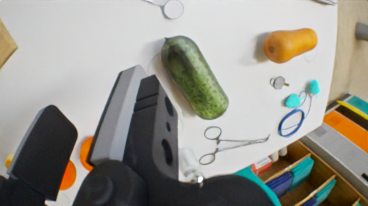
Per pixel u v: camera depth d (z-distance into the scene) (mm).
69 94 242
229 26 279
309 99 431
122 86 51
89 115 266
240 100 349
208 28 270
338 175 1132
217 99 264
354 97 1795
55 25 197
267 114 393
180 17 250
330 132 1446
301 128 473
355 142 1244
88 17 210
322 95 449
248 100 356
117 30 230
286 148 1700
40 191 51
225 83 321
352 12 1381
